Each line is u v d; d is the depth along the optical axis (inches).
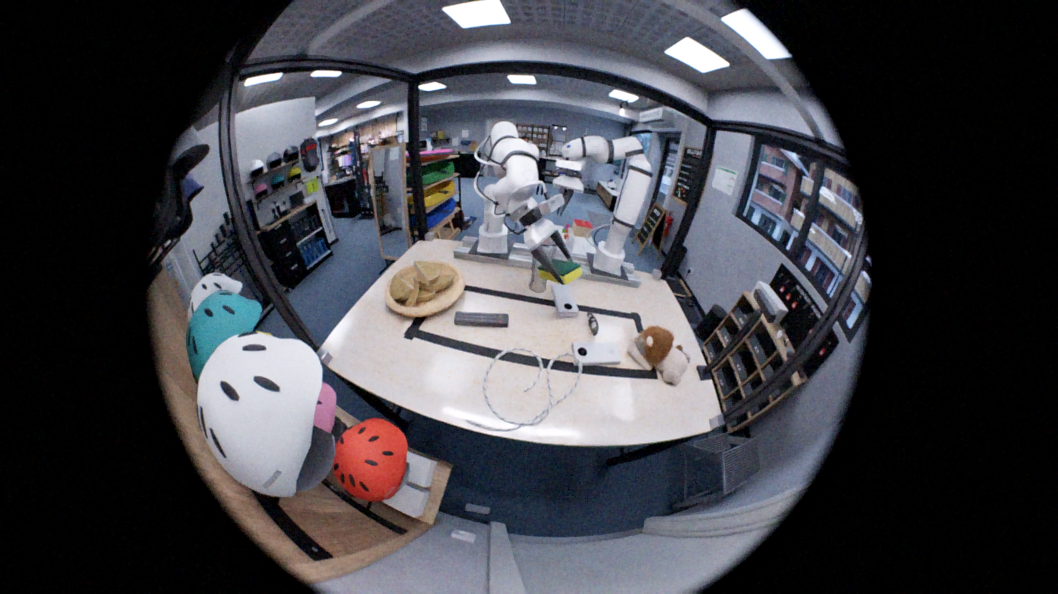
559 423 16.23
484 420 16.27
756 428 22.02
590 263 34.77
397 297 24.34
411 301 25.00
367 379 17.62
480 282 31.71
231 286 8.58
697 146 71.68
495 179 254.37
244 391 2.65
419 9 24.76
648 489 25.69
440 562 6.01
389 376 18.44
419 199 35.65
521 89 156.45
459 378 19.46
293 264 67.23
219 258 27.56
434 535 11.75
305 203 67.94
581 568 7.92
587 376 20.21
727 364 42.79
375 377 18.01
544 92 154.59
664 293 32.48
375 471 10.57
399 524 10.61
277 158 42.60
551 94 154.63
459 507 25.67
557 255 37.34
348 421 24.04
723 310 54.83
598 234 132.60
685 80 47.12
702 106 52.63
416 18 30.57
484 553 9.84
